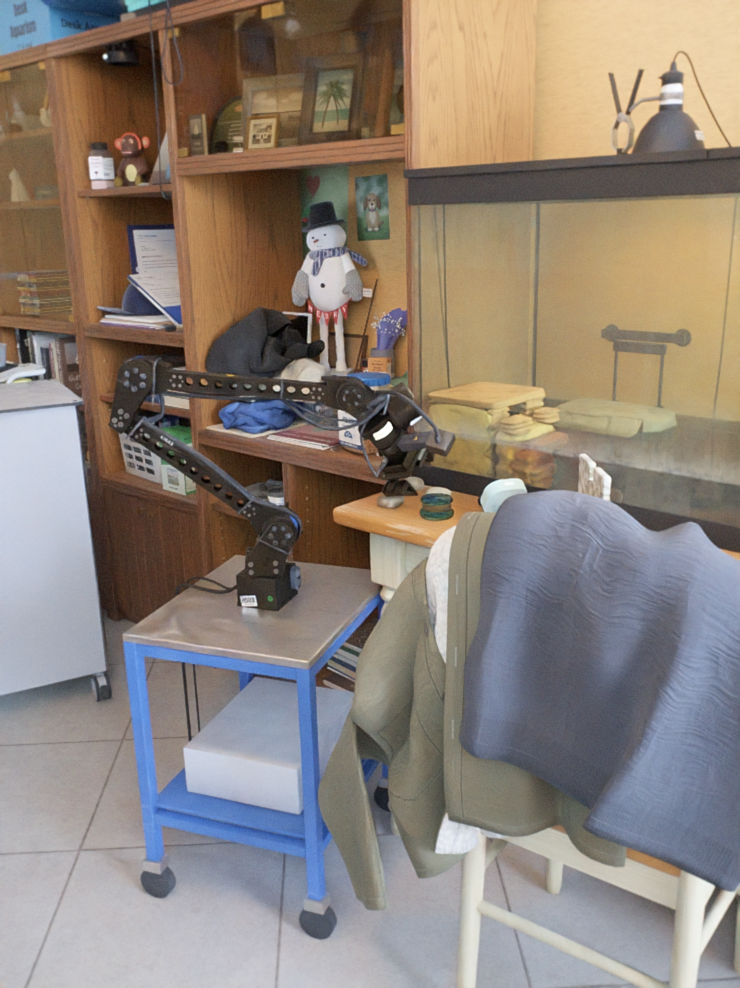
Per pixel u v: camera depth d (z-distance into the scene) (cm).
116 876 195.1
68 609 256.5
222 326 264.4
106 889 191.4
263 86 232.2
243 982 167.1
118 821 213.2
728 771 110.8
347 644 257.5
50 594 253.1
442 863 142.0
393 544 183.2
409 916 182.0
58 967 171.5
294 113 229.5
